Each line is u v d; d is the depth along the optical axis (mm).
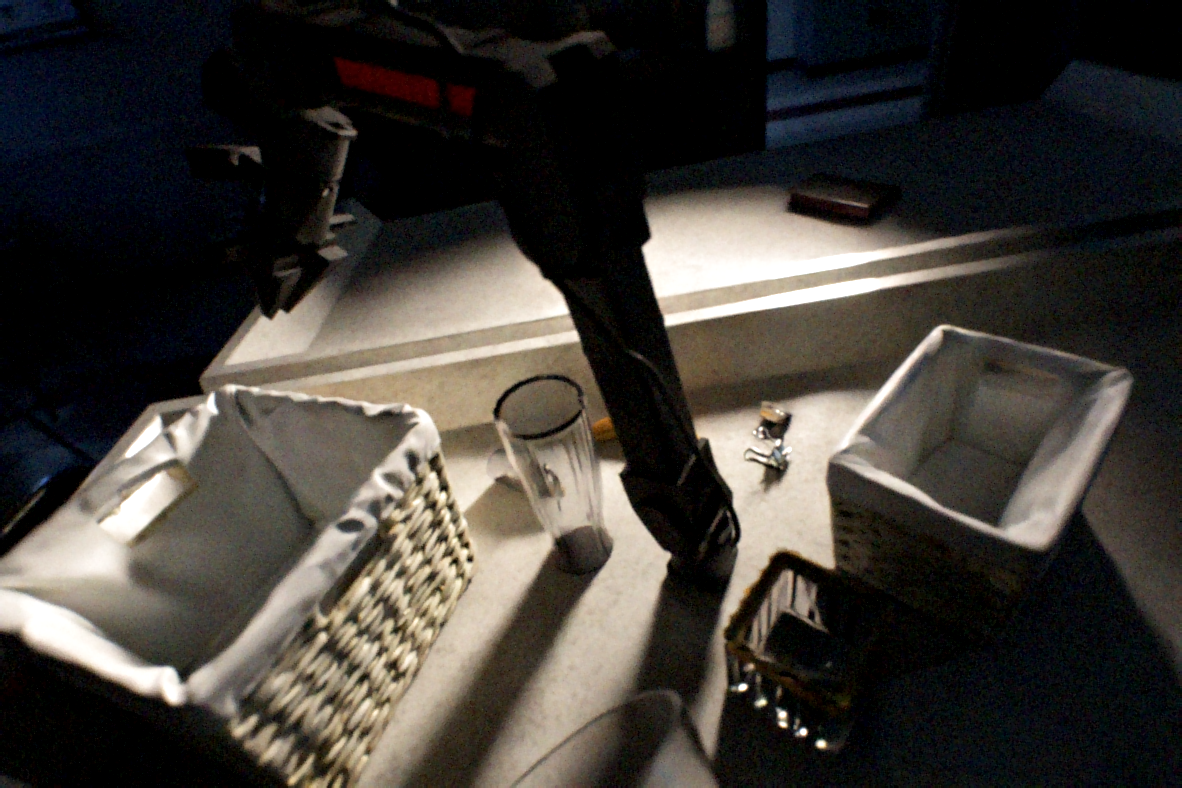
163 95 3076
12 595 435
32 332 2114
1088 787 397
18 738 454
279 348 998
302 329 1067
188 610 545
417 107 373
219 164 501
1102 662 454
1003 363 548
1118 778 398
